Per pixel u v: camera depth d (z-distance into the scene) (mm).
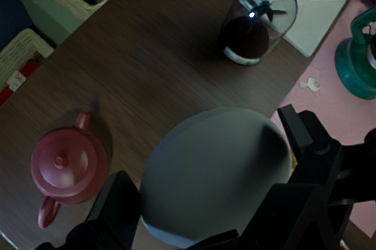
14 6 814
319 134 109
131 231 136
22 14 872
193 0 480
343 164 89
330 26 509
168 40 458
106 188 139
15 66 945
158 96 436
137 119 425
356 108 479
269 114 454
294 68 478
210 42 466
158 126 427
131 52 445
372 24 527
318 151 91
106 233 121
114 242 123
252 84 461
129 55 444
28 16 905
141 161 413
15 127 398
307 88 472
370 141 84
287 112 125
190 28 467
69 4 628
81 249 103
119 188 142
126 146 415
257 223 72
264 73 468
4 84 946
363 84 459
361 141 467
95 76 430
